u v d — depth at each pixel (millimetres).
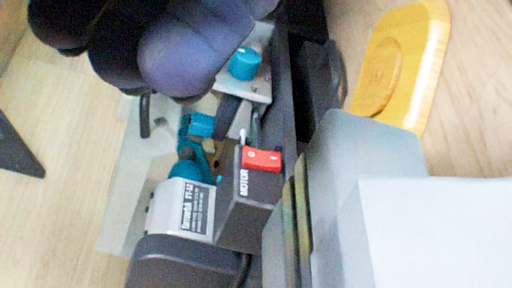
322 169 163
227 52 118
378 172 158
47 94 1082
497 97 323
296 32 617
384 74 426
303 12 651
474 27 363
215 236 452
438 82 389
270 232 193
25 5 1108
